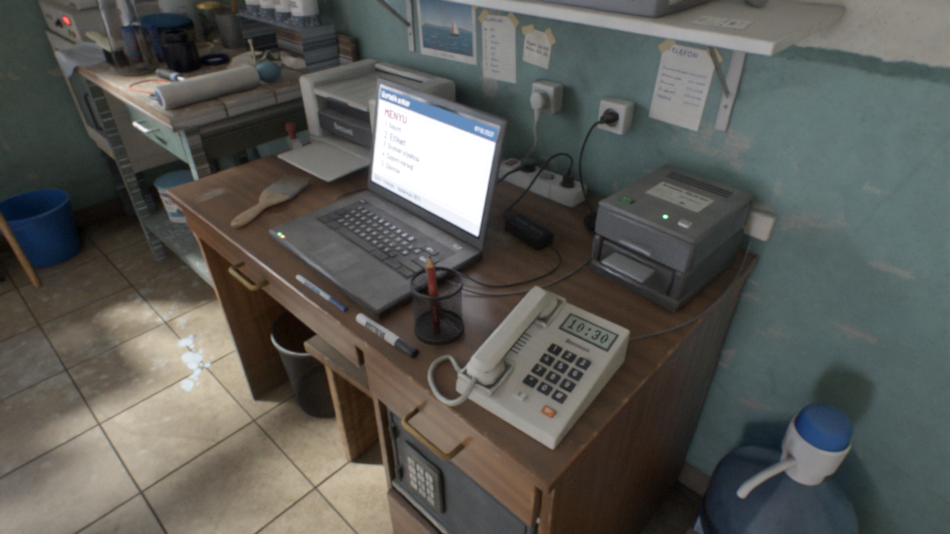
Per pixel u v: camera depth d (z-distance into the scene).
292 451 1.598
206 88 1.438
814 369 1.110
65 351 1.942
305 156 1.407
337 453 1.591
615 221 0.941
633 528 1.289
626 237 0.937
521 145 1.404
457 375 0.824
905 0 0.781
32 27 2.246
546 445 0.715
